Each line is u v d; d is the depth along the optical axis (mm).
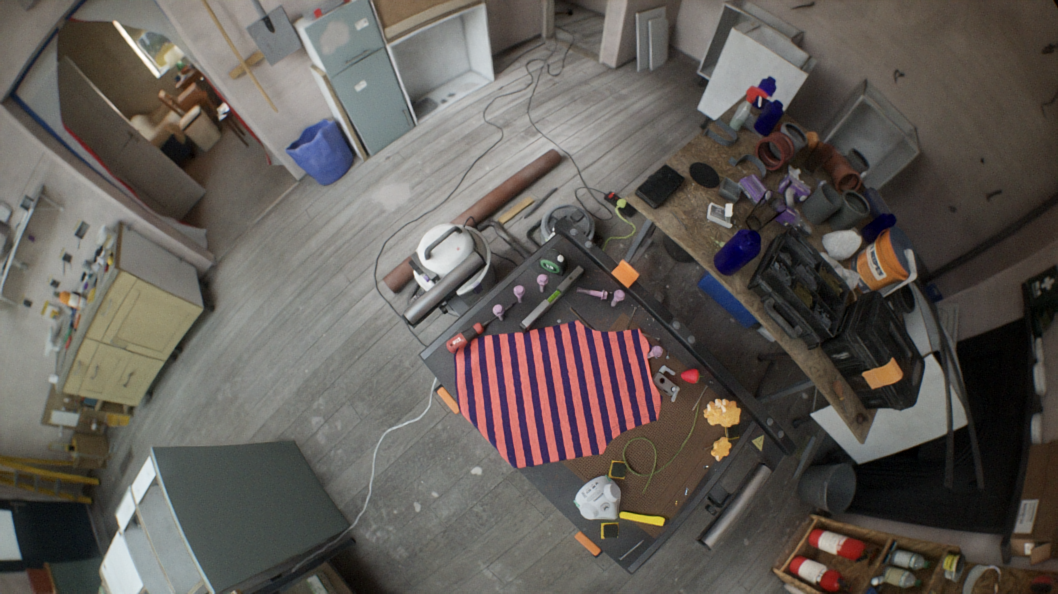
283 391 1529
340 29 1209
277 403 1505
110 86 1323
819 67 1577
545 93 2250
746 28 1328
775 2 1450
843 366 707
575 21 2760
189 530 543
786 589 1037
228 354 1607
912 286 879
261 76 1270
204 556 524
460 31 2001
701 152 1035
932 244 1482
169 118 2209
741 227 922
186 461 722
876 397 621
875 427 942
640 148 2022
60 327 746
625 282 815
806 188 895
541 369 779
